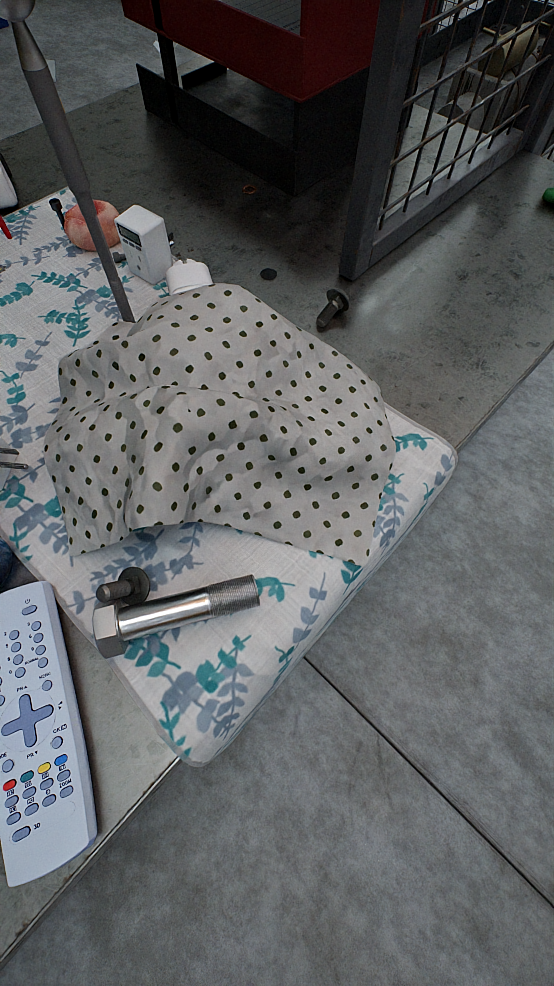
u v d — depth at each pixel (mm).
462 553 1383
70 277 542
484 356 490
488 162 619
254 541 386
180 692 327
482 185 641
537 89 608
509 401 1662
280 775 1110
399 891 1013
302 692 1197
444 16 389
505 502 1467
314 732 1154
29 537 386
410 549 1388
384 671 1223
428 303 529
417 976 953
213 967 956
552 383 1703
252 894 1008
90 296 527
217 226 594
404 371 480
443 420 450
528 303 529
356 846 1048
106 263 403
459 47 1404
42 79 288
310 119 561
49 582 367
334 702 1186
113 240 557
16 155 664
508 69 1043
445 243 581
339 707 1181
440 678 1216
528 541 1404
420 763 1125
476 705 1187
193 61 810
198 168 656
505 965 963
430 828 1066
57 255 560
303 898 1006
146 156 669
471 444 1572
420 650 1249
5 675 316
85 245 548
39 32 3070
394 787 1101
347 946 972
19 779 288
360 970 956
